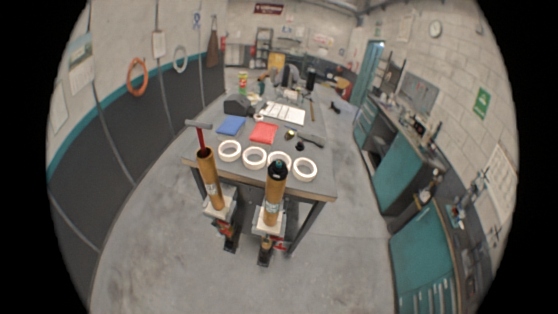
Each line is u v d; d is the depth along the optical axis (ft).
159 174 4.457
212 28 6.266
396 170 4.292
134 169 3.534
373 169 6.418
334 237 4.121
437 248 1.699
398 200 4.099
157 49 3.298
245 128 2.479
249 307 2.436
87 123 1.128
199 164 1.090
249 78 14.952
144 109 3.647
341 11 12.701
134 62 2.480
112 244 1.845
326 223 4.462
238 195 1.986
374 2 7.789
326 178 1.942
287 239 3.148
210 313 2.072
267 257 2.510
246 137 2.299
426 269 1.780
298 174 1.813
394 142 4.614
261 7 14.245
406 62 5.368
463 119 2.026
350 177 6.229
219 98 9.932
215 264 3.016
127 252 2.067
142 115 3.609
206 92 8.003
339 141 8.302
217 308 2.221
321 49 16.921
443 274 1.148
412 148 3.551
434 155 3.372
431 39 2.963
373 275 3.170
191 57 5.578
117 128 2.483
